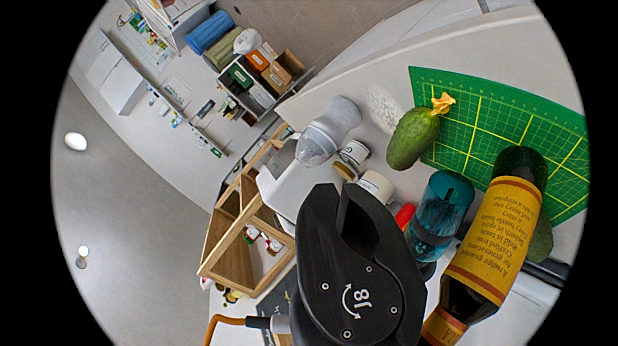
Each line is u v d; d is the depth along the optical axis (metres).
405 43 0.148
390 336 0.056
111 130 1.648
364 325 0.057
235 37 1.956
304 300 0.066
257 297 0.907
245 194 1.105
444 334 0.080
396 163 0.243
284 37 1.682
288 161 0.537
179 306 0.934
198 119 2.359
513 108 0.093
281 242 0.891
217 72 2.111
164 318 0.737
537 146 0.090
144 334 0.511
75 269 0.370
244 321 0.072
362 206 0.121
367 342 0.051
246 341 0.694
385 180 0.472
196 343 0.756
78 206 0.641
